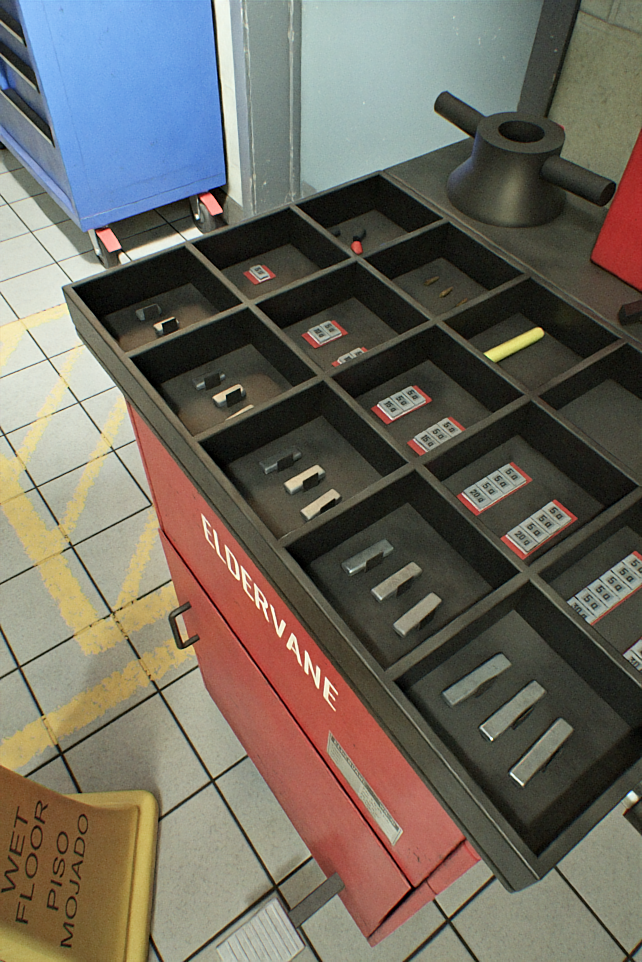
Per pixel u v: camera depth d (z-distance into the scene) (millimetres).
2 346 1871
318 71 1778
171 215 2285
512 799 374
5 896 715
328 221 701
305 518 480
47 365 1831
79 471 1613
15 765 1209
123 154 1838
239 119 1886
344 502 445
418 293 646
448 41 1407
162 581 1439
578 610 440
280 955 907
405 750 390
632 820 437
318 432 535
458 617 397
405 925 1078
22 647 1343
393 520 486
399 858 613
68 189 1836
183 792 1188
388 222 718
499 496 495
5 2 1616
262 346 577
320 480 506
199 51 1781
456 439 481
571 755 389
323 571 459
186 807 1173
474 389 555
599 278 600
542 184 637
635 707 386
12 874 733
